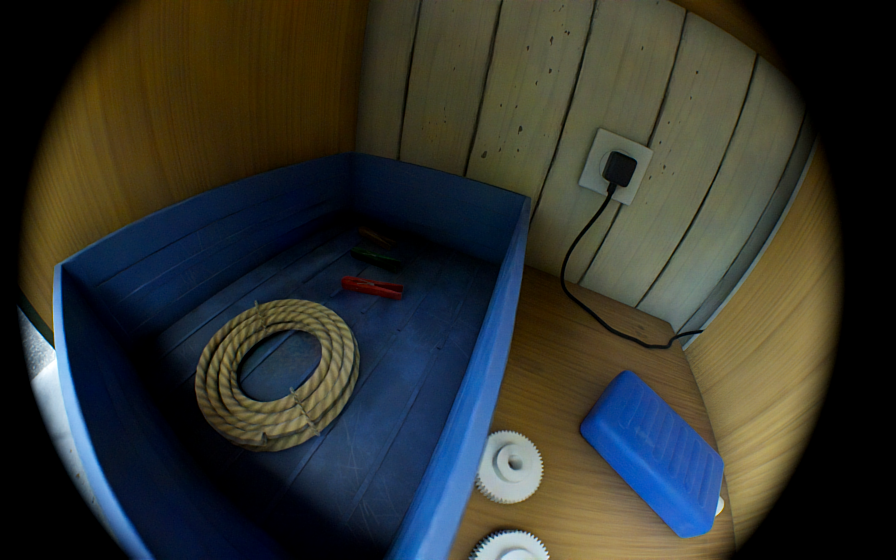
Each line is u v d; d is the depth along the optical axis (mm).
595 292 367
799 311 98
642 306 344
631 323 314
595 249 339
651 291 326
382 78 329
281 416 135
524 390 210
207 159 187
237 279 251
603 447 152
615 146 252
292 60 220
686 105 187
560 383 220
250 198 234
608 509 119
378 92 344
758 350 142
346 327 207
